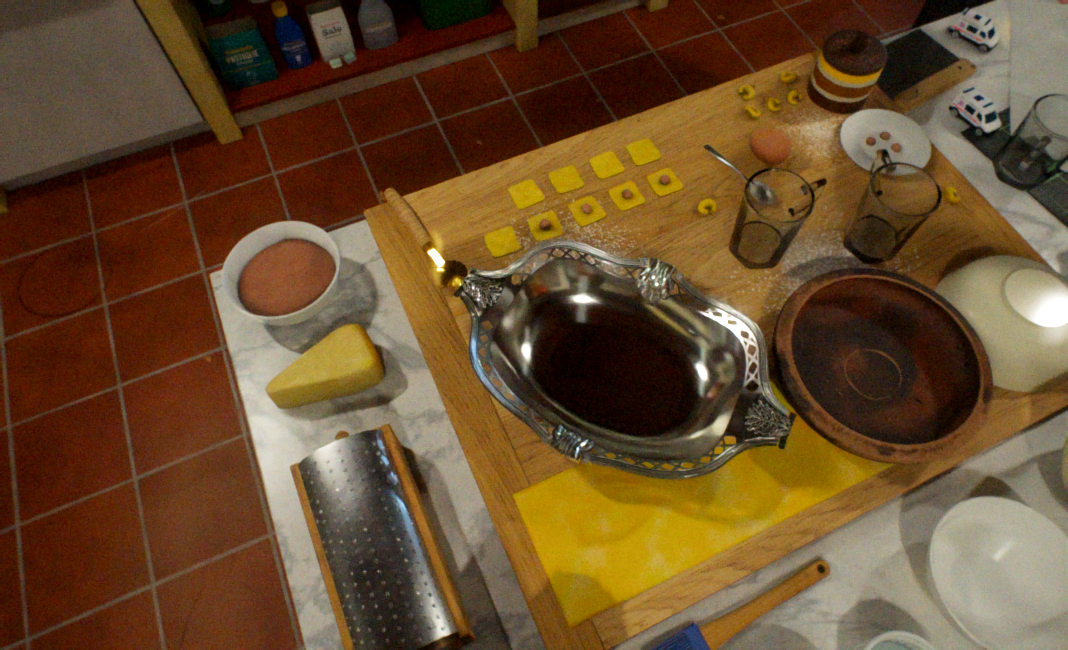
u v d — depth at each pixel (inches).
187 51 72.04
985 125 38.45
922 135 37.21
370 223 34.92
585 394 29.98
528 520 27.85
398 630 23.58
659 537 27.56
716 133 37.99
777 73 40.26
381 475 26.40
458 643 25.13
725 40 92.67
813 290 30.62
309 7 79.98
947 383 30.12
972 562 27.85
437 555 25.63
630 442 28.61
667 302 30.93
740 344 29.03
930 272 33.71
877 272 31.22
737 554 27.30
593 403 29.78
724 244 34.44
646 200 35.73
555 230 34.70
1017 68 41.87
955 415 29.23
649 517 27.93
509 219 35.10
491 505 28.17
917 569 27.94
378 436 27.40
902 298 31.76
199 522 61.88
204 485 63.48
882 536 28.59
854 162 37.05
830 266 33.83
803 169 36.79
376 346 32.66
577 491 28.42
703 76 89.37
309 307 30.93
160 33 69.38
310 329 33.07
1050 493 29.49
